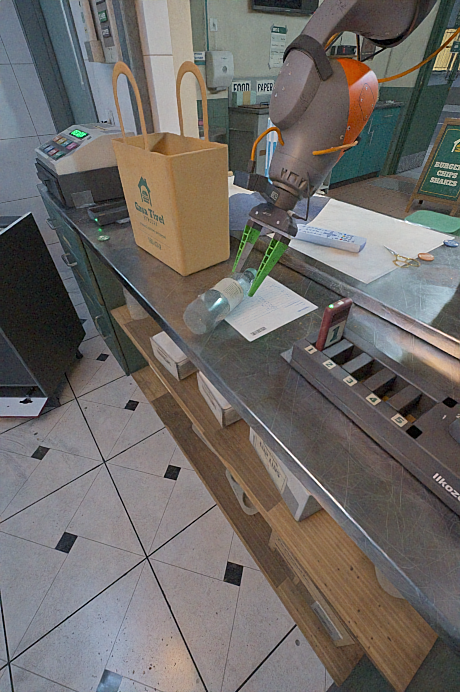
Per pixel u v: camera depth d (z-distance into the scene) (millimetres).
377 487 359
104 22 963
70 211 1069
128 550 1104
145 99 985
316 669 880
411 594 299
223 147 609
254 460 806
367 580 616
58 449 1401
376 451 392
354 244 713
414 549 313
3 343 1629
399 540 319
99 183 1106
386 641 551
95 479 1296
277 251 561
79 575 1051
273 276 721
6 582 1040
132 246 852
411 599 303
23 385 1423
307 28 431
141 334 1194
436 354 521
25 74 1863
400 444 364
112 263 780
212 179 631
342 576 621
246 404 449
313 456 388
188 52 944
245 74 3088
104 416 1530
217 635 936
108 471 1321
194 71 595
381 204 3772
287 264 748
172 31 893
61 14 1526
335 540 668
